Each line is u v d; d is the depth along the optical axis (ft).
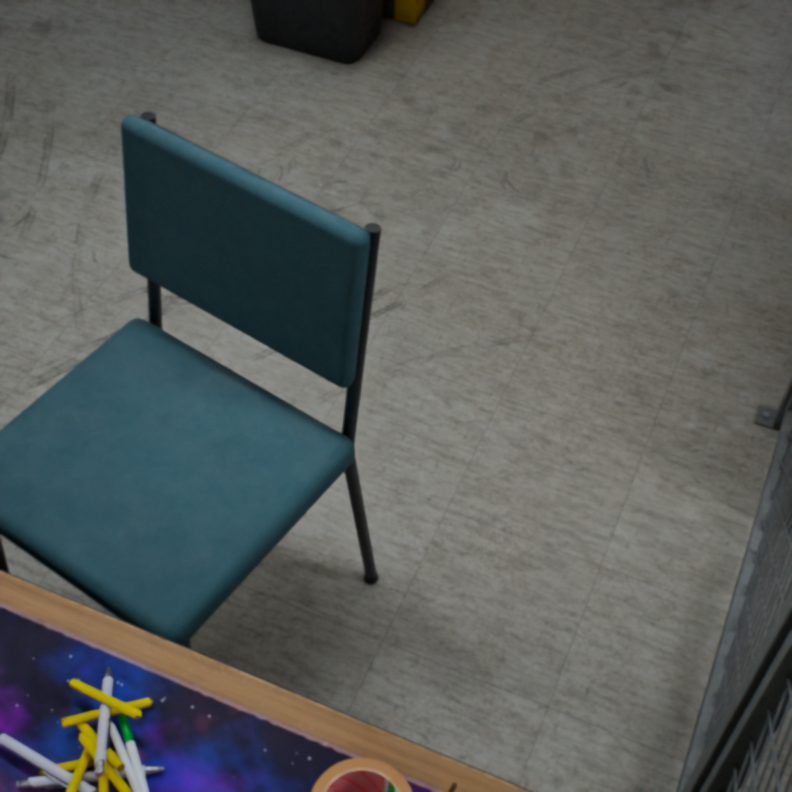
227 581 5.395
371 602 7.122
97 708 4.071
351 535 7.419
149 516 5.575
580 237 9.172
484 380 8.240
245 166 9.629
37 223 9.159
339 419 7.999
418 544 7.387
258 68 10.467
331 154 9.744
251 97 10.204
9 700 4.082
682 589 7.218
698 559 7.355
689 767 6.146
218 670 4.171
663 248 9.111
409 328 8.537
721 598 7.184
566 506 7.587
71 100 10.131
